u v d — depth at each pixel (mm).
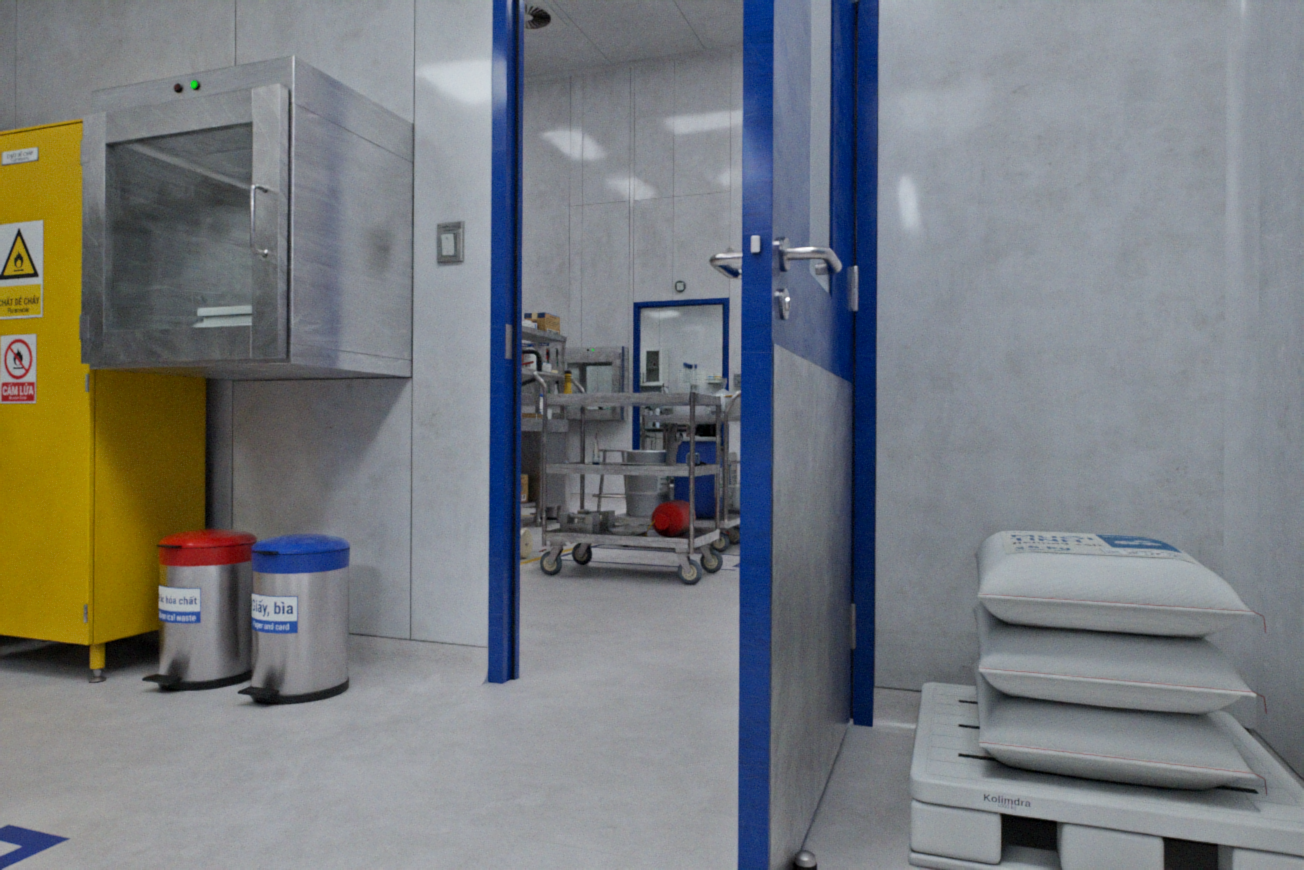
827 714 1781
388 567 2646
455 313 2568
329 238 2273
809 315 1544
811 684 1582
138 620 2588
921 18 2124
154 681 2379
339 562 2395
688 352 13226
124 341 2293
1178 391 1937
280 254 2126
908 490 2132
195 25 2913
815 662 1625
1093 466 1994
